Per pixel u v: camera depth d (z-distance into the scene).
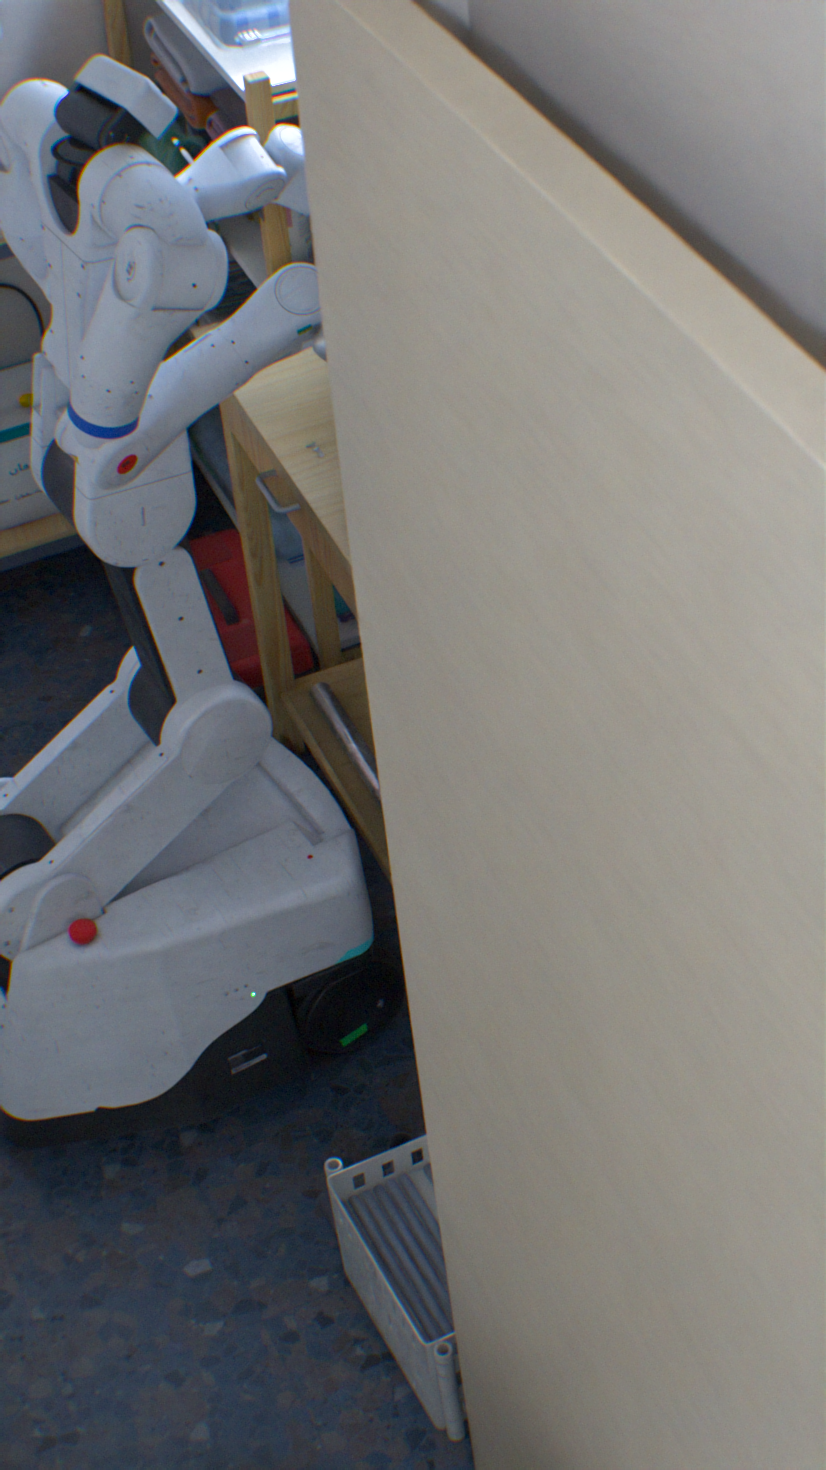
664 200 1.357
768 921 1.202
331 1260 3.171
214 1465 2.917
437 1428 2.958
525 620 1.416
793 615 1.048
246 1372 3.030
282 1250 3.186
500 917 1.703
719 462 1.069
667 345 1.079
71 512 2.867
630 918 1.416
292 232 3.527
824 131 1.150
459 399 1.395
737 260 1.293
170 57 3.892
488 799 1.627
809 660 1.048
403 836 1.907
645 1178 1.575
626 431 1.162
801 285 1.232
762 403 1.007
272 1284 3.141
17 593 4.357
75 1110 3.228
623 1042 1.516
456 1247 2.298
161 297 2.493
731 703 1.152
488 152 1.212
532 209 1.181
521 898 1.632
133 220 2.501
